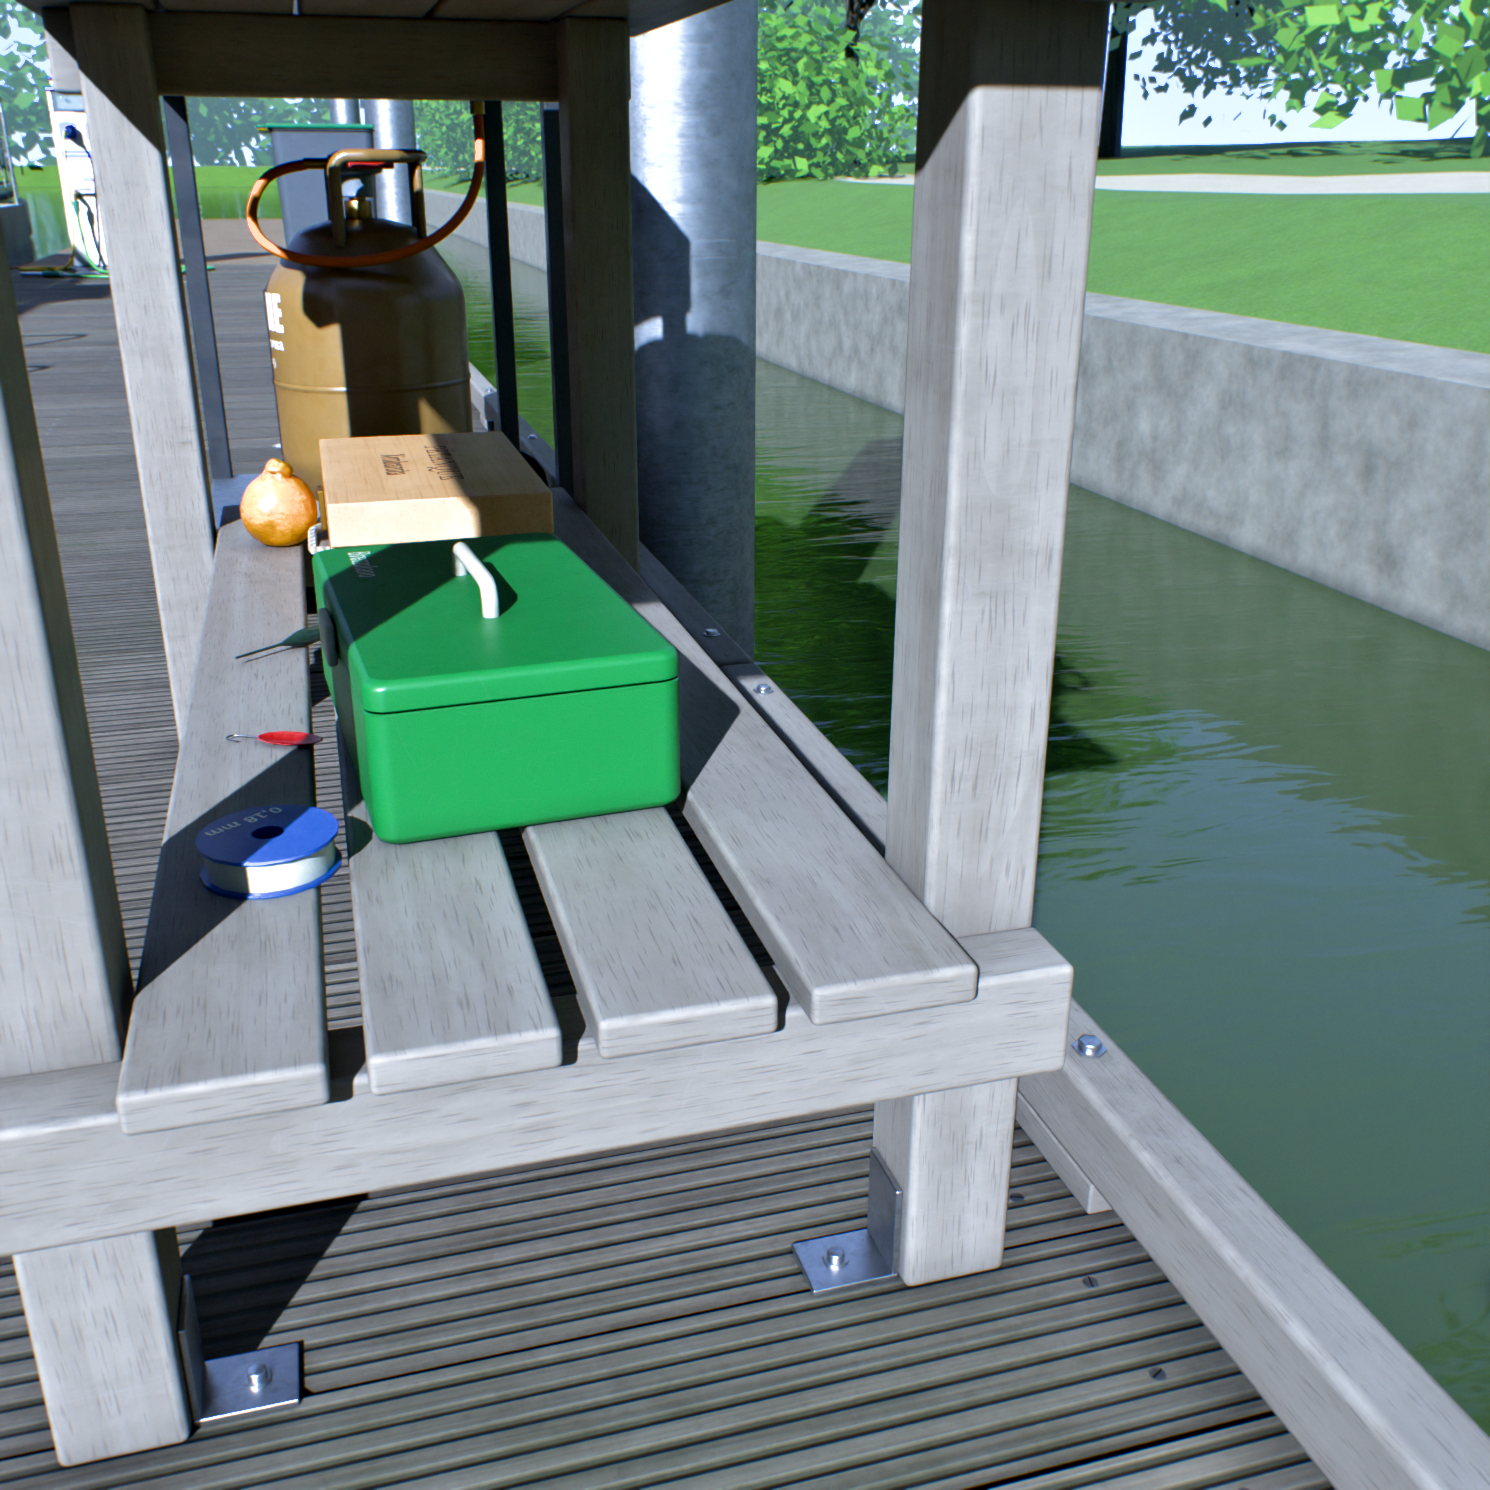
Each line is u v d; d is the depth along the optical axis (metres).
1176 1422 0.716
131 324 1.348
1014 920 0.730
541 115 1.737
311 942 0.673
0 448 0.526
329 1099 0.589
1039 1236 0.843
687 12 1.326
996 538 0.651
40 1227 0.591
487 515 1.144
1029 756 0.698
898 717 0.723
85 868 0.590
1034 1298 0.794
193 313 2.218
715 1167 0.898
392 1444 0.702
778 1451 0.699
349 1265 0.817
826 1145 0.918
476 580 0.847
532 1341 0.766
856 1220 0.853
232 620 1.151
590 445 1.507
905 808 0.726
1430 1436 0.610
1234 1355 0.716
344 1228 0.845
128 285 1.336
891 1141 0.796
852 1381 0.740
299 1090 0.582
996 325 0.616
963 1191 0.785
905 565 0.694
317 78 1.372
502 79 1.417
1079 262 0.616
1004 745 0.691
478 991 0.634
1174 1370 0.747
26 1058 0.610
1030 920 0.734
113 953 0.625
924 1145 0.766
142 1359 0.678
